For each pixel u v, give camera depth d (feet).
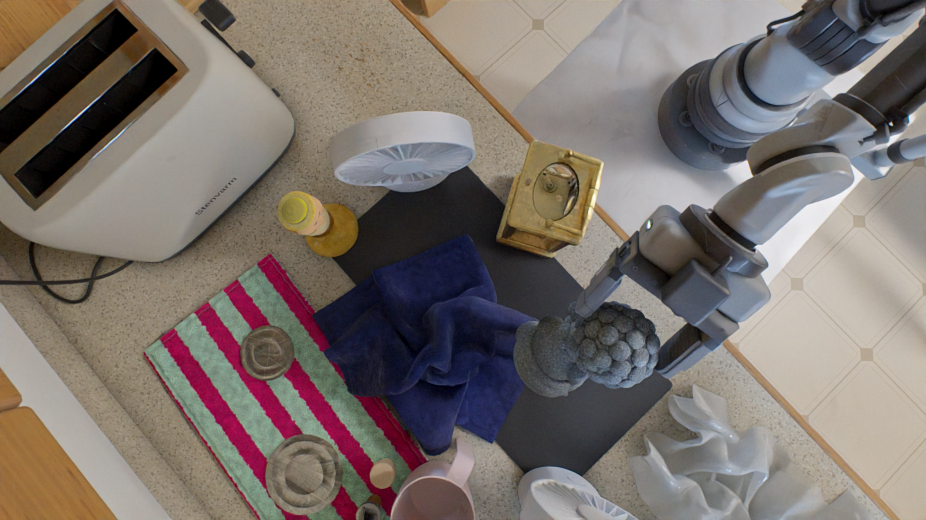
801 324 4.829
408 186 1.827
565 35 5.209
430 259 1.901
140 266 1.933
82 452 0.687
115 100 1.409
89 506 0.343
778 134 0.995
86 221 1.377
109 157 1.339
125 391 1.875
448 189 1.952
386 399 1.865
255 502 1.810
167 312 1.910
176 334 1.886
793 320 4.834
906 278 4.875
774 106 1.979
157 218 1.601
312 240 1.926
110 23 1.415
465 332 1.733
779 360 4.789
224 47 1.482
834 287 4.870
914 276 4.877
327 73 2.022
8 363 0.696
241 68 1.516
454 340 1.718
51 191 1.324
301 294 1.901
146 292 1.920
